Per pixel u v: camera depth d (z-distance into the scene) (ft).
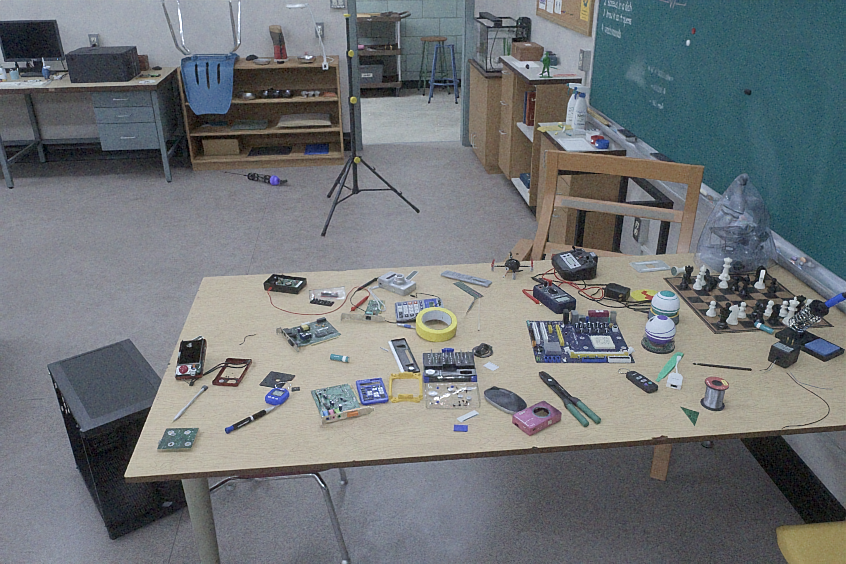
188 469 4.582
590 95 13.182
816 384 5.377
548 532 7.187
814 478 7.129
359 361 5.724
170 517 7.413
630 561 6.845
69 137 18.997
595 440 4.810
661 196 9.699
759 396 5.246
